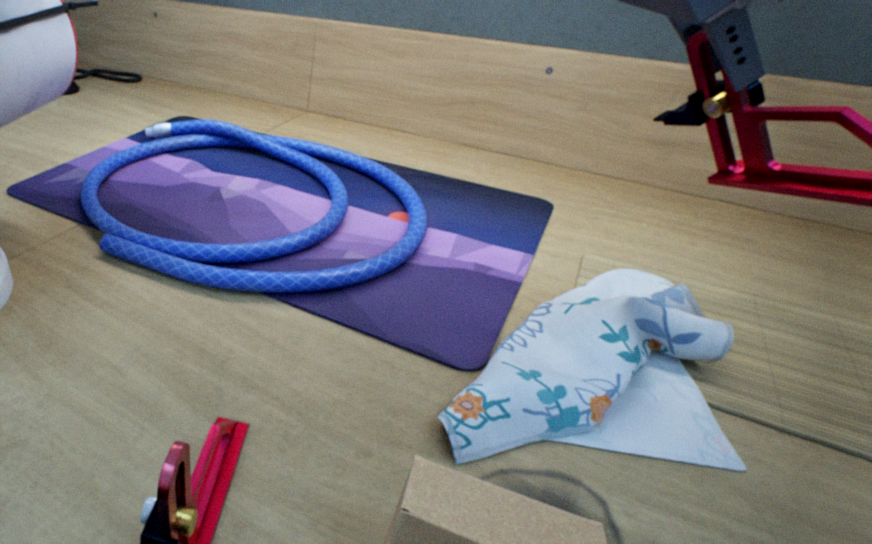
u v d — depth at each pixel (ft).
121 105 2.730
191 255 1.501
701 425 1.067
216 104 2.749
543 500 0.938
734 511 0.922
